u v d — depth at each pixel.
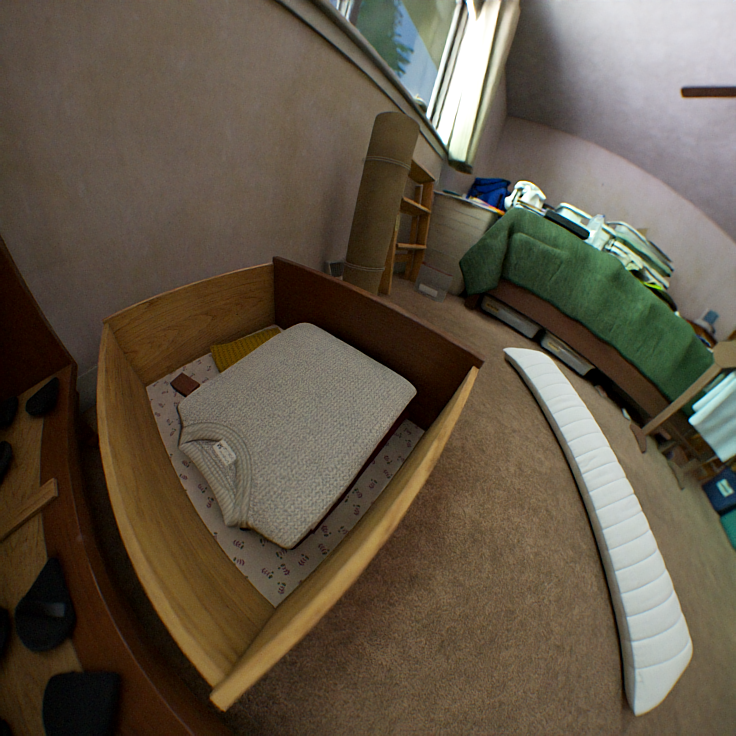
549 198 1.486
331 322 0.433
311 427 0.262
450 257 1.101
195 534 0.156
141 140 0.108
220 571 0.136
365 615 0.168
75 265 0.131
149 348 0.297
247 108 0.192
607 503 0.244
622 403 0.873
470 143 0.697
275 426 0.257
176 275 0.331
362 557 0.102
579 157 0.947
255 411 0.265
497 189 1.182
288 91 0.208
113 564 0.100
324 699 0.072
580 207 1.296
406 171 0.431
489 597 0.187
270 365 0.314
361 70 0.237
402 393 0.325
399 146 0.361
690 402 0.364
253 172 0.321
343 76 0.236
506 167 1.565
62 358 0.137
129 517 0.075
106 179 0.105
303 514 0.188
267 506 0.188
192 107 0.125
